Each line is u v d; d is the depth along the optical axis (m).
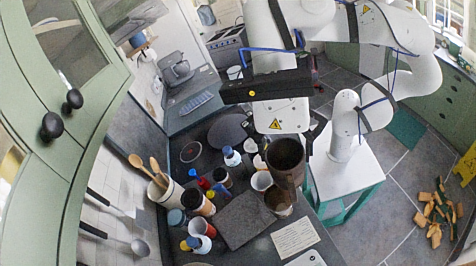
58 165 0.109
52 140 0.110
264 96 0.205
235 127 0.982
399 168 1.171
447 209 0.569
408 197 0.962
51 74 0.120
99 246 0.291
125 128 0.676
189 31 1.689
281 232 0.519
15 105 0.057
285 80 0.182
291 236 0.497
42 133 0.094
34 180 0.070
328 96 2.181
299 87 0.181
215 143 0.947
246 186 0.695
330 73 2.535
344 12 0.240
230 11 4.759
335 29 0.267
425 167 1.010
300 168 0.298
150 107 1.181
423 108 1.248
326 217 1.043
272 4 0.195
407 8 0.156
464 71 0.480
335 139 0.584
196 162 0.920
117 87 0.310
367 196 0.630
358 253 0.899
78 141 0.155
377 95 0.340
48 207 0.076
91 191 0.333
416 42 0.159
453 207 0.574
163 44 1.671
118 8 0.294
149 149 0.805
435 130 1.140
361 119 0.368
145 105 1.105
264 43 0.229
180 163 0.957
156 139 0.936
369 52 1.748
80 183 0.133
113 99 0.281
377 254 0.813
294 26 0.213
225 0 4.472
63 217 0.090
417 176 1.016
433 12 0.733
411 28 0.147
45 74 0.108
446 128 0.943
